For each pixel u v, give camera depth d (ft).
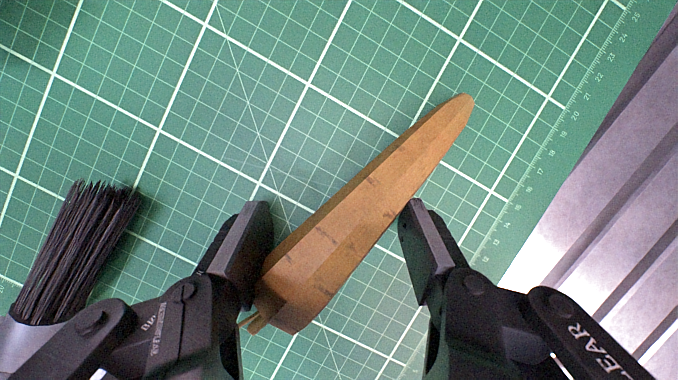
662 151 0.375
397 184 0.268
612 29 0.327
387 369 0.386
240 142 0.329
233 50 0.313
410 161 0.271
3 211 0.330
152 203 0.336
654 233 0.379
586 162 0.359
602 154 0.358
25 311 0.280
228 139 0.328
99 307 0.173
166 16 0.304
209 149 0.329
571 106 0.339
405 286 0.368
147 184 0.332
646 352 0.414
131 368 0.180
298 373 0.381
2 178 0.324
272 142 0.331
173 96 0.318
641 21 0.326
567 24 0.324
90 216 0.273
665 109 0.352
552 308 0.170
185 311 0.171
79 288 0.311
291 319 0.260
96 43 0.305
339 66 0.321
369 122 0.332
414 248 0.264
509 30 0.322
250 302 0.250
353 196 0.269
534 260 0.377
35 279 0.276
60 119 0.316
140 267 0.348
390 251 0.359
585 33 0.326
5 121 0.314
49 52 0.304
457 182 0.348
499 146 0.343
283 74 0.319
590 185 0.364
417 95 0.329
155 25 0.305
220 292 0.202
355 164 0.339
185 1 0.303
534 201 0.357
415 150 0.274
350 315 0.371
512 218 0.359
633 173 0.393
